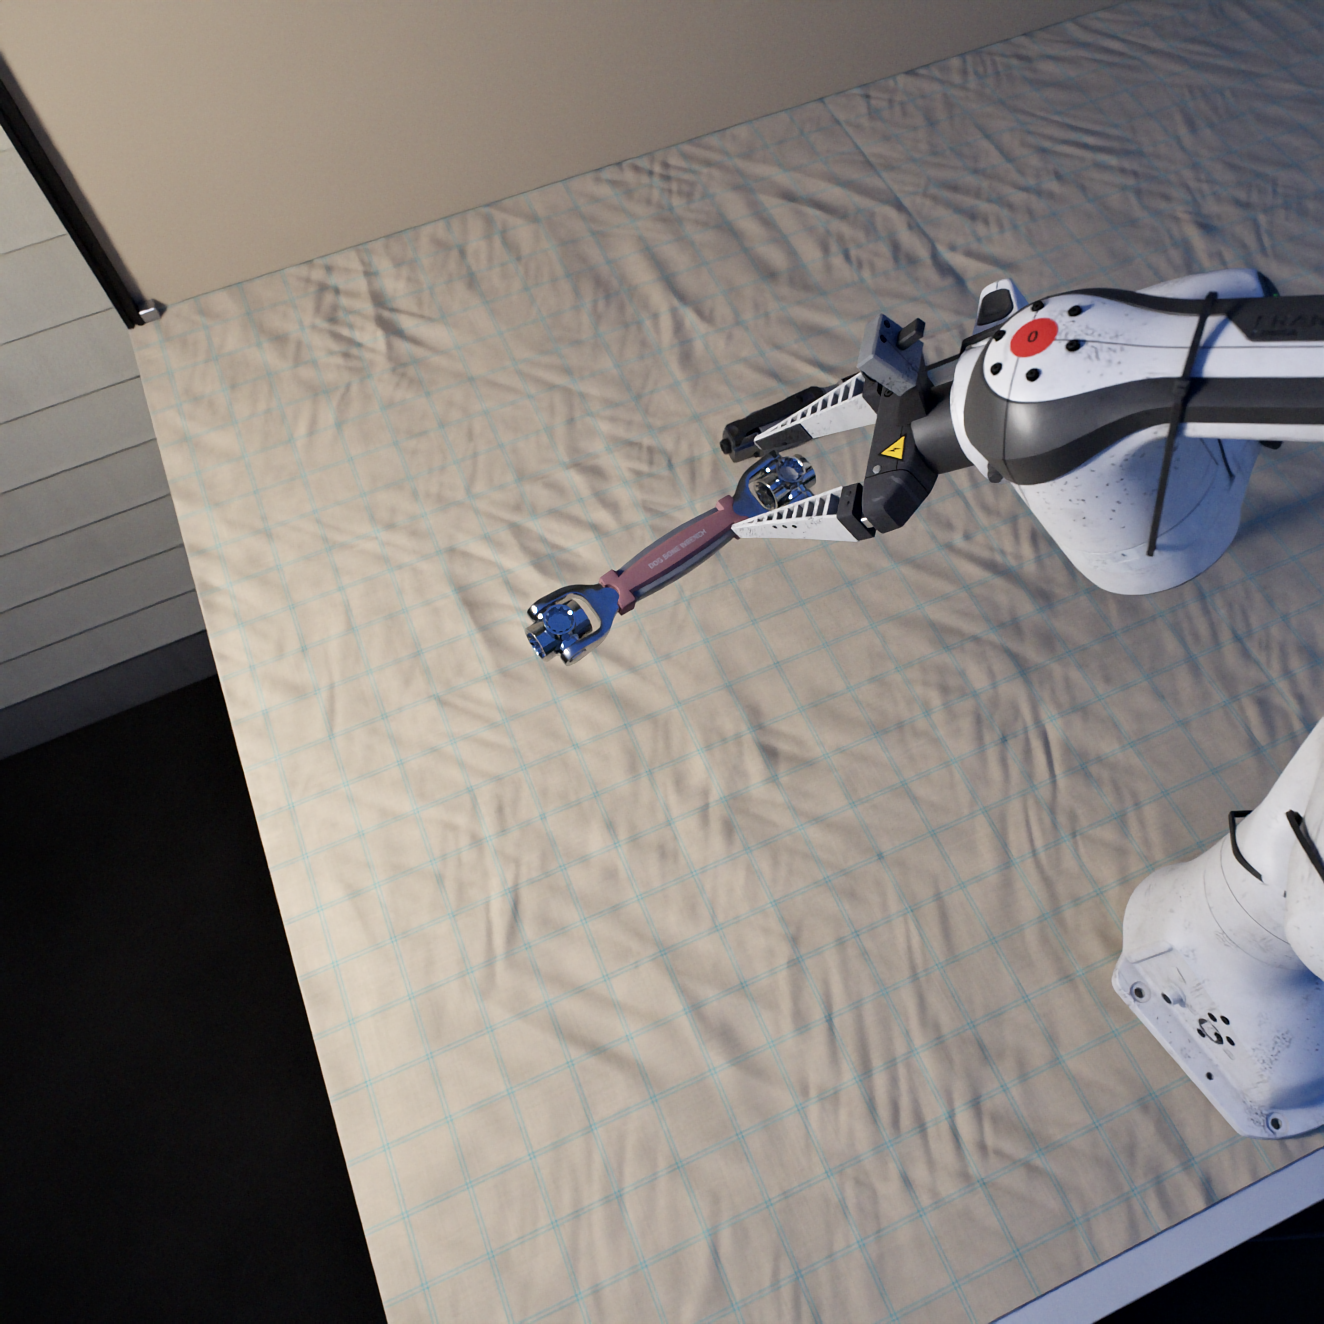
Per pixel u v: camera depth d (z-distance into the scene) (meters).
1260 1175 0.880
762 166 1.452
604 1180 0.893
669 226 1.405
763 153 1.463
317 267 1.390
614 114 1.403
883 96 1.510
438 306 1.352
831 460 1.224
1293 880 0.654
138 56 1.128
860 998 0.954
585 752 1.069
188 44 1.138
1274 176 1.412
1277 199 1.393
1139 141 1.451
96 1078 1.798
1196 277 0.615
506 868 1.018
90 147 1.180
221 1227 1.691
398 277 1.377
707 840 1.024
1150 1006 0.933
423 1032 0.952
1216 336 0.493
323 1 1.157
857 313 1.325
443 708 1.096
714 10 1.343
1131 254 1.356
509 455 1.241
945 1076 0.922
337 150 1.294
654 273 1.367
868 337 0.688
